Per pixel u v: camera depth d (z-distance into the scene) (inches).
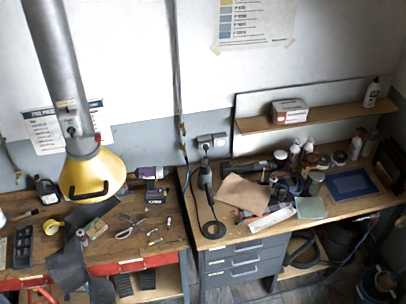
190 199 83.80
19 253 75.26
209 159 92.60
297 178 86.85
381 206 81.27
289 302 100.63
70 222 81.67
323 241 107.66
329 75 82.45
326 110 85.40
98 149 57.47
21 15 58.66
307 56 77.57
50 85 47.53
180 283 97.05
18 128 73.85
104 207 84.73
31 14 40.41
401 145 88.75
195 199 83.45
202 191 85.44
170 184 89.74
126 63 69.68
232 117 84.83
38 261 74.48
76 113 49.51
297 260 102.71
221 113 83.31
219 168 87.75
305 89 82.22
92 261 74.65
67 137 51.08
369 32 76.46
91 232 78.27
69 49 45.41
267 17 68.97
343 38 76.22
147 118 79.74
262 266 88.93
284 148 94.18
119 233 79.23
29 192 85.63
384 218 100.35
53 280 73.94
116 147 83.34
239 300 101.64
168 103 78.27
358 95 87.10
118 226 81.03
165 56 70.52
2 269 72.72
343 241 101.21
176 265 101.01
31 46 62.84
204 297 95.16
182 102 78.89
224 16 67.12
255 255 84.17
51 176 84.91
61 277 74.25
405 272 93.11
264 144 91.53
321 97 84.94
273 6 67.57
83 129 53.38
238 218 79.74
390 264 99.75
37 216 83.04
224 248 78.83
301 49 76.02
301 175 88.37
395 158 80.43
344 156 89.68
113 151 83.95
